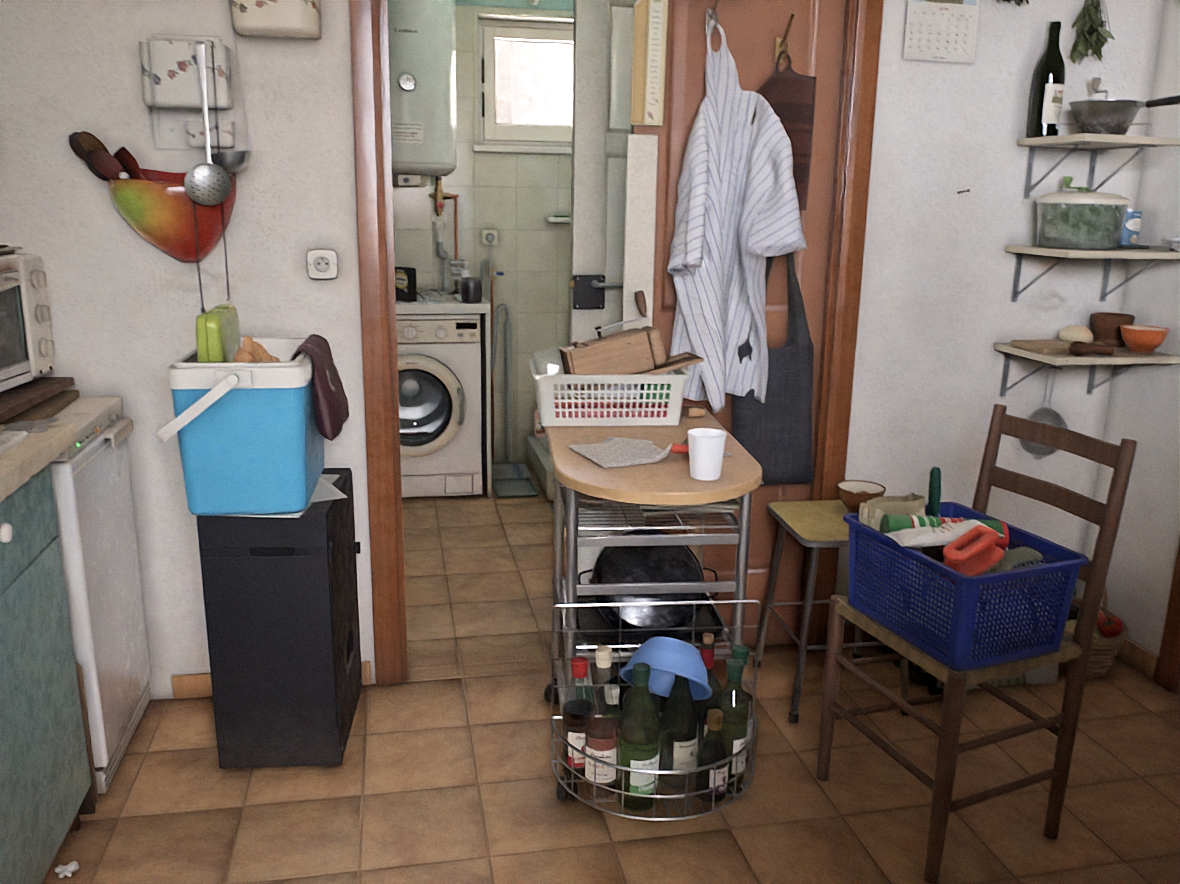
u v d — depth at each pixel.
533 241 4.689
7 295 2.111
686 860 1.981
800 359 2.639
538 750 2.369
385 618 2.624
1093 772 2.307
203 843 2.001
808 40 2.526
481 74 4.556
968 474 2.895
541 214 4.665
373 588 2.597
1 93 2.154
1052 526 3.002
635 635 2.140
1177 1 2.604
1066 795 2.215
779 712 2.565
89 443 2.103
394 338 2.463
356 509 2.550
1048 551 1.939
